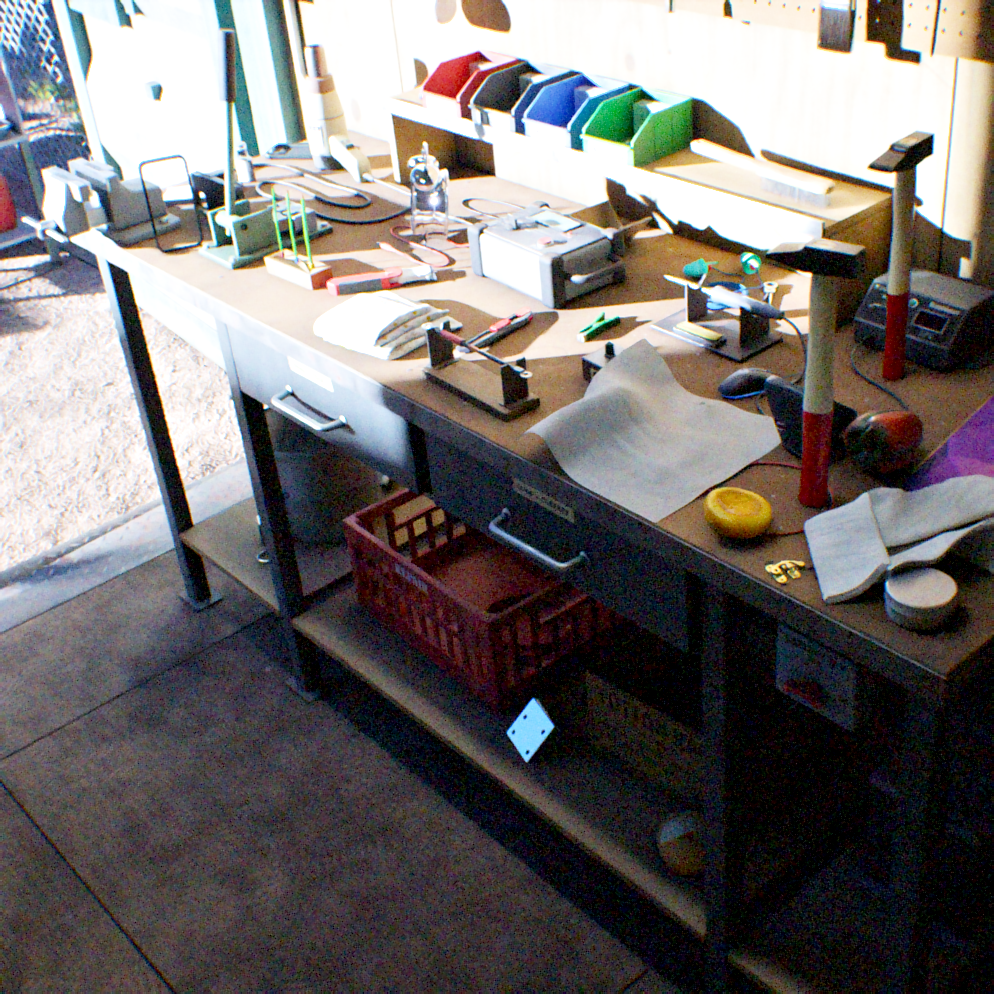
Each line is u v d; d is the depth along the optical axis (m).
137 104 3.737
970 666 1.353
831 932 1.932
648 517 1.588
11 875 2.418
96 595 3.109
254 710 2.731
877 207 1.899
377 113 2.797
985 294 1.814
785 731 2.084
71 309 4.477
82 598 3.104
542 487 1.719
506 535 1.796
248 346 2.247
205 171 3.508
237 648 2.902
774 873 2.028
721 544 1.533
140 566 3.191
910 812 1.493
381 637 2.578
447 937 2.223
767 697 2.301
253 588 2.746
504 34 2.399
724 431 1.734
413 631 2.516
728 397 1.807
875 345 1.875
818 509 1.574
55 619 3.045
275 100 3.006
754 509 1.524
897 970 1.631
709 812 1.800
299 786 2.541
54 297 4.572
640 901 2.250
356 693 2.747
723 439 1.713
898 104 1.850
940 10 1.723
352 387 1.992
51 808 2.549
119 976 2.214
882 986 1.668
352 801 2.497
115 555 3.237
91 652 2.934
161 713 2.748
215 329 3.907
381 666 2.507
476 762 2.280
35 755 2.676
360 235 2.394
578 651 2.443
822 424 1.516
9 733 2.737
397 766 2.563
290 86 2.999
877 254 1.941
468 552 2.771
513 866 2.336
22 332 4.359
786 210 1.871
